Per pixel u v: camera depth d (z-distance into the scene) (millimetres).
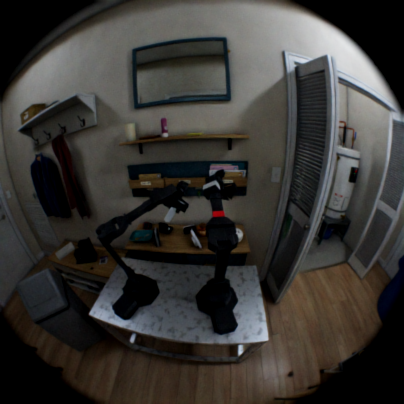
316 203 804
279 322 1092
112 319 598
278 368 695
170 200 757
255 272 862
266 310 1240
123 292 750
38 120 847
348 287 1164
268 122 901
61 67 721
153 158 1076
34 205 1392
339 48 490
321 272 1489
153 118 951
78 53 682
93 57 720
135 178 1140
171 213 866
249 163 1039
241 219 1237
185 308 688
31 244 1613
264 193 1125
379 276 1057
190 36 670
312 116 731
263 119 897
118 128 989
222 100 871
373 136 1110
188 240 1098
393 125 624
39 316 531
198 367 817
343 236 1821
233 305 677
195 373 768
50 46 571
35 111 760
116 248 1515
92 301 1327
